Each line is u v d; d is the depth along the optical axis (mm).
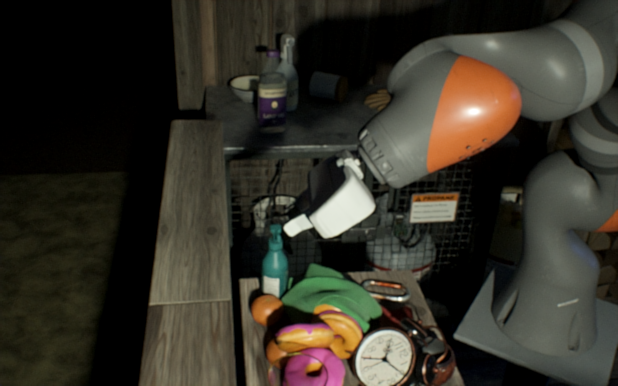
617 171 1157
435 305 2564
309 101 2156
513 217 2381
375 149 798
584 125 1112
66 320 2410
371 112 2097
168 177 1416
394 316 1283
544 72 838
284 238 2256
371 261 2342
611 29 902
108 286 2600
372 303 1223
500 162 2004
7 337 2316
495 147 1971
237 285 2613
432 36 2289
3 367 2189
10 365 2198
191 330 988
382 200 2426
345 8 2189
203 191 1369
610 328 1488
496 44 856
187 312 1024
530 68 845
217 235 1223
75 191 3256
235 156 1844
